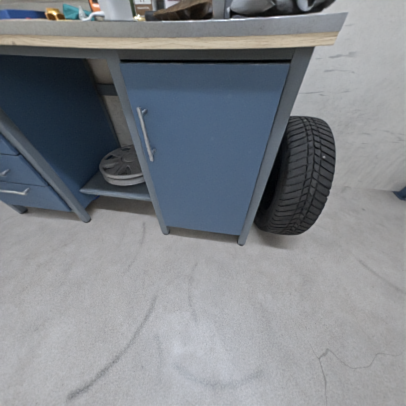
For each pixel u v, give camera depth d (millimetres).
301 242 980
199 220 837
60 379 619
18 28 393
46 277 865
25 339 699
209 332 697
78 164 977
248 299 779
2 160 766
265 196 1074
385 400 575
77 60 910
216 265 895
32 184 863
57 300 791
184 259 921
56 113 827
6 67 644
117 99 1128
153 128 528
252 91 413
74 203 979
